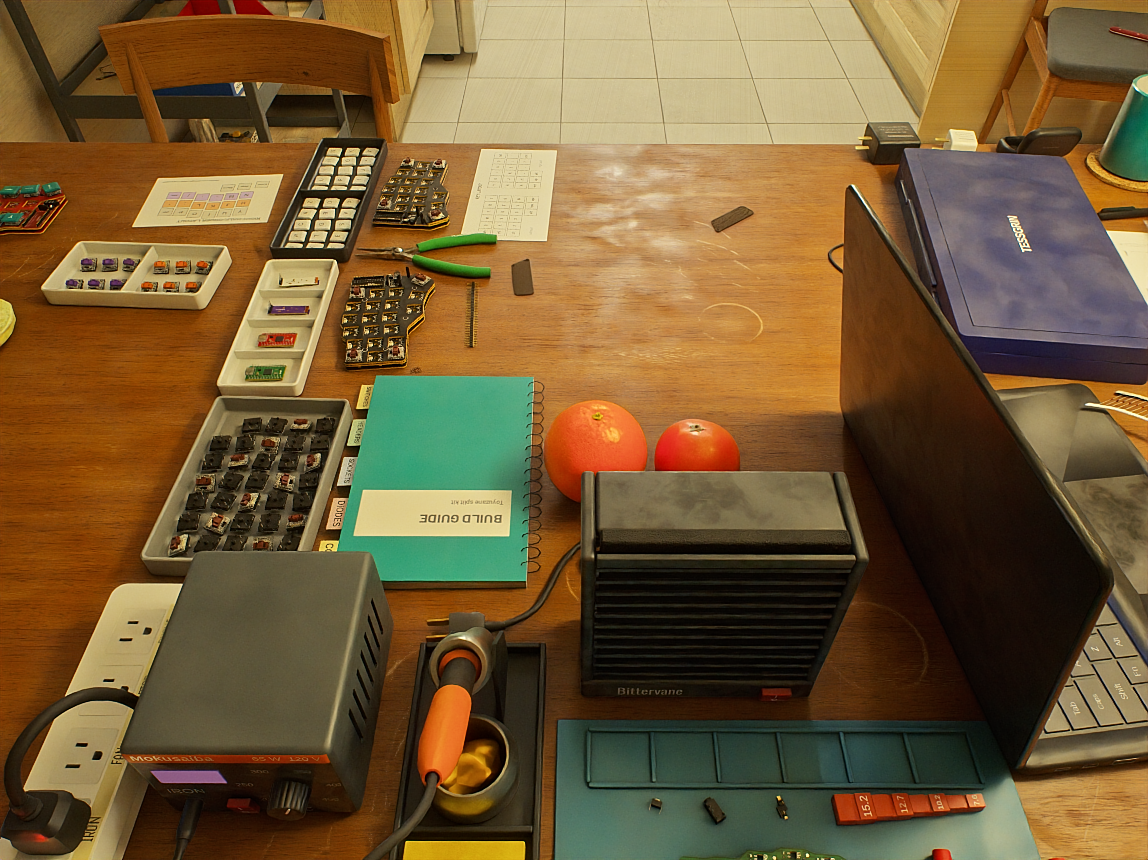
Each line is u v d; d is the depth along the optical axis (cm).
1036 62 211.1
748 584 44.6
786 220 93.4
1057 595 38.8
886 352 55.5
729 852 47.9
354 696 48.1
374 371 76.2
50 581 60.7
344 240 89.4
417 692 53.1
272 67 134.9
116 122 198.0
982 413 42.4
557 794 50.1
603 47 309.0
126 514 64.9
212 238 90.9
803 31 319.4
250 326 79.7
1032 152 98.6
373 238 90.9
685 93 283.0
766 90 284.6
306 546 61.1
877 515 64.9
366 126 266.8
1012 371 75.6
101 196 96.7
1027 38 221.4
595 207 95.2
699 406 73.2
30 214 92.0
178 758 43.3
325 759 43.4
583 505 45.2
